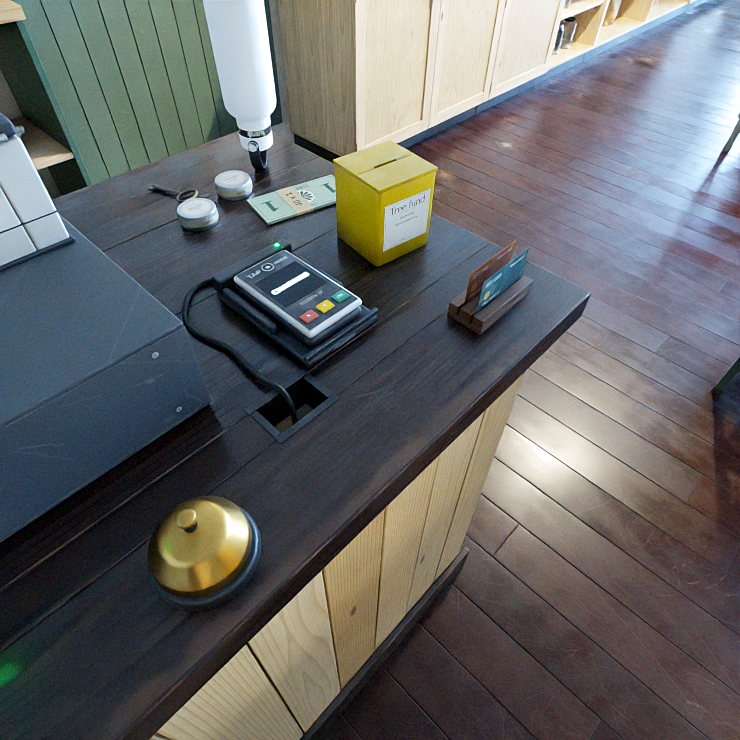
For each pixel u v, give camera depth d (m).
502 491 1.448
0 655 0.344
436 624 1.213
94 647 0.348
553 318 0.575
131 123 2.141
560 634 1.203
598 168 2.727
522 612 1.234
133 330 0.394
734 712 1.106
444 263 0.640
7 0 1.387
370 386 0.505
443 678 1.139
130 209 0.712
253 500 0.422
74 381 0.360
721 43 4.151
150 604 0.367
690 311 1.972
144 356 0.392
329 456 0.451
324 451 0.454
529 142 2.922
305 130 2.648
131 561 0.387
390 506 0.596
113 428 0.408
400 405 0.490
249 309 0.543
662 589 1.275
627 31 3.976
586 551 1.336
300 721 0.893
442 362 0.528
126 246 0.654
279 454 0.451
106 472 0.437
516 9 2.803
